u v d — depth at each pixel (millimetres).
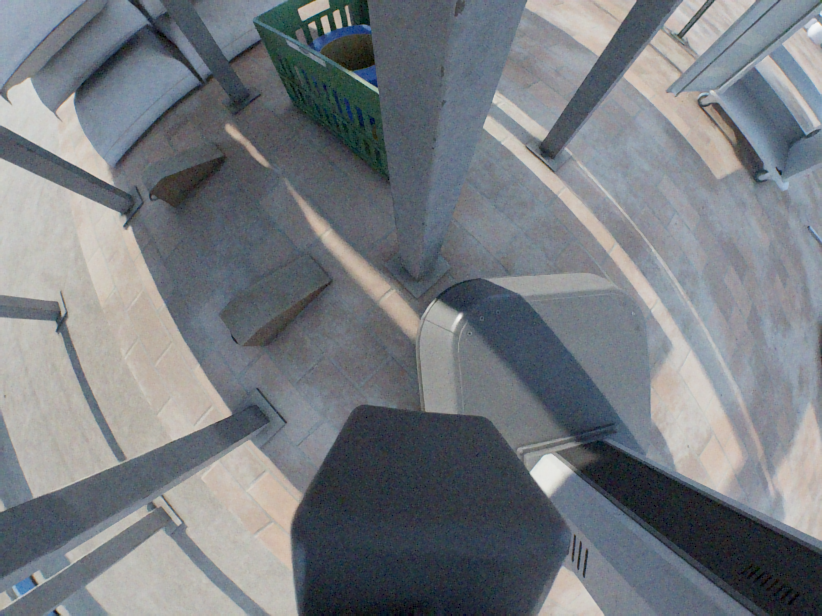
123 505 174
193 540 508
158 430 546
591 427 329
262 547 519
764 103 644
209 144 630
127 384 557
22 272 578
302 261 588
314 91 514
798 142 583
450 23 73
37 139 667
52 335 558
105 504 157
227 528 521
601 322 348
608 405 333
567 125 533
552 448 314
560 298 350
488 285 390
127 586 453
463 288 399
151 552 487
